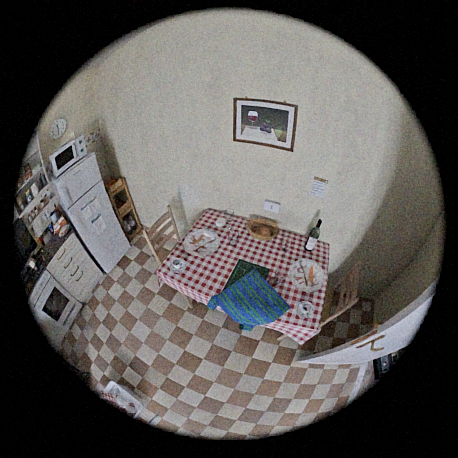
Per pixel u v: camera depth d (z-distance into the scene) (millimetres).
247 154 1137
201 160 1319
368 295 1419
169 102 1050
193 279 1062
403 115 362
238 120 986
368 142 678
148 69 840
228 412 723
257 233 1355
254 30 445
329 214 1138
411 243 800
